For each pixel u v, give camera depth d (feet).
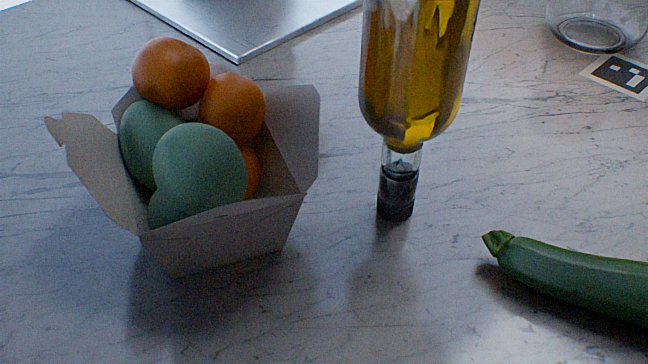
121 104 1.681
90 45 2.424
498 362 1.420
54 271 1.597
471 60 2.380
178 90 1.553
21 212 1.751
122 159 1.609
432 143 2.004
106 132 1.623
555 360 1.426
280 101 1.686
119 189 1.472
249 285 1.572
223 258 1.592
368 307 1.527
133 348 1.434
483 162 1.938
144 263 1.621
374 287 1.573
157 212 1.470
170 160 1.280
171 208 1.452
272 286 1.571
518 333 1.478
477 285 1.582
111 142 1.610
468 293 1.563
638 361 1.427
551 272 1.483
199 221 1.393
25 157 1.926
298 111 1.607
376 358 1.423
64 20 2.568
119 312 1.507
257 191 1.815
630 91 2.237
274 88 1.726
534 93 2.221
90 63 2.328
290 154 1.590
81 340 1.448
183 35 2.490
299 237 1.695
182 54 1.555
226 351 1.432
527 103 2.175
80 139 1.458
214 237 1.501
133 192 1.566
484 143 2.007
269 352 1.431
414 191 1.684
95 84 2.226
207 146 1.292
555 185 1.864
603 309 1.460
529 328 1.489
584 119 2.110
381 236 1.702
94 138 1.532
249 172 1.676
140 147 1.546
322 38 2.488
